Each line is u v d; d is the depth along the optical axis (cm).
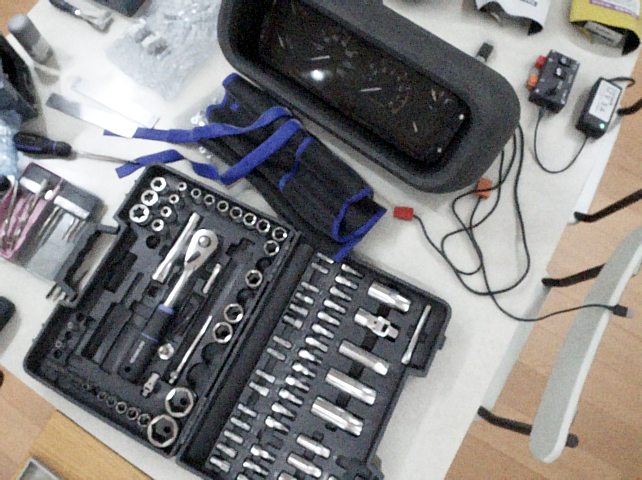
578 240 177.9
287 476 68.6
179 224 79.6
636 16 89.6
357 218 78.8
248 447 70.1
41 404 160.8
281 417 71.3
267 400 72.0
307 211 76.4
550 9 95.3
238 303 76.4
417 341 75.2
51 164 85.2
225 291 77.8
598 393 162.6
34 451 72.3
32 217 82.1
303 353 73.3
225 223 79.7
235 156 81.1
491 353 76.4
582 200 112.1
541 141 86.9
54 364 73.3
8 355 75.8
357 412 71.6
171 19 92.8
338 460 70.4
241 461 69.6
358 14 67.5
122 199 83.4
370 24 66.8
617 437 158.4
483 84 65.9
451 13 94.6
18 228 79.7
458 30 93.5
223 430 70.8
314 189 81.5
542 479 155.0
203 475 67.2
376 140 78.0
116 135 86.7
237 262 79.2
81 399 71.8
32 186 81.9
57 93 89.2
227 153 80.9
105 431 72.9
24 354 75.9
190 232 79.2
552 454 66.7
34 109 87.2
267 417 71.6
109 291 76.5
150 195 80.0
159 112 88.1
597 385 163.4
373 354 73.7
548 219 82.7
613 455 156.8
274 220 77.7
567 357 75.0
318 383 72.7
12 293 78.7
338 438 70.6
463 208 83.2
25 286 79.0
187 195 80.7
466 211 83.1
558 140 87.0
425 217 82.7
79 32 93.1
